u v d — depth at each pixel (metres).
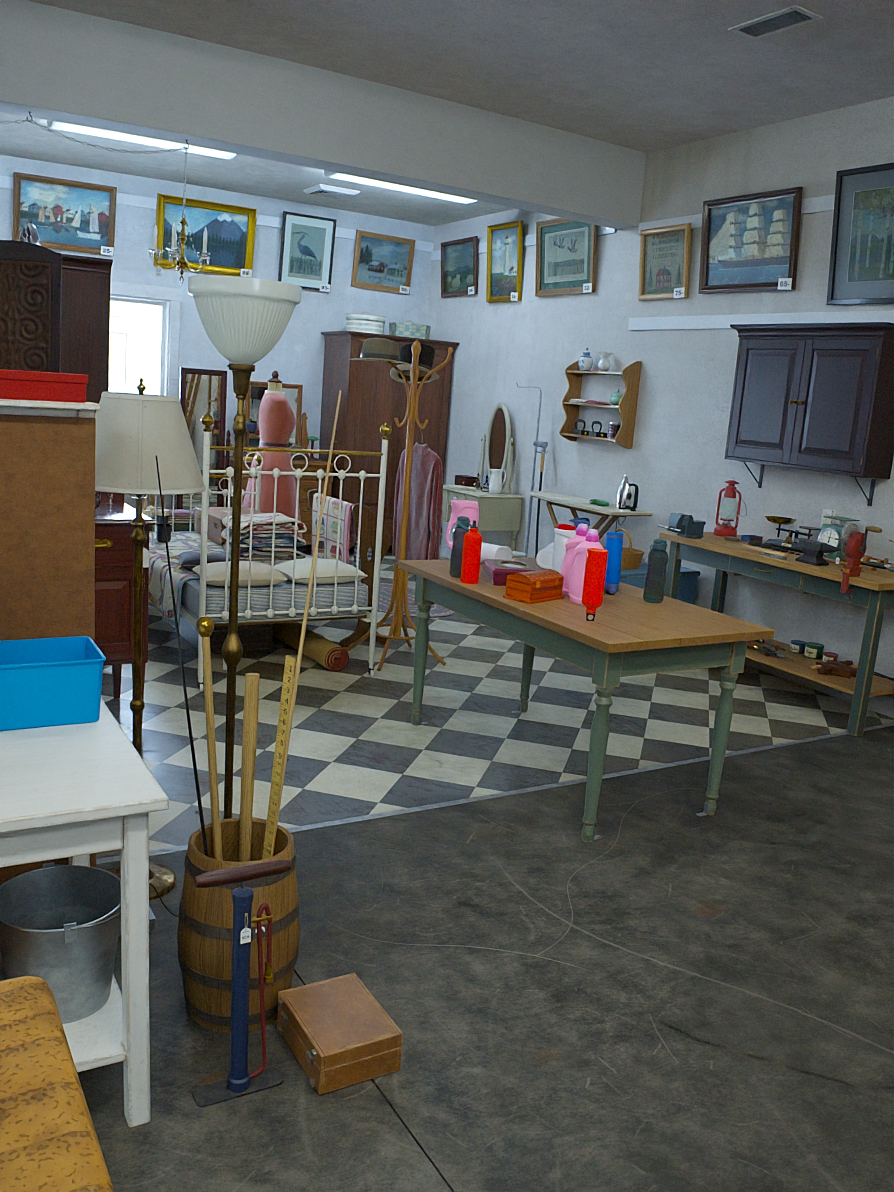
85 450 2.260
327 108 5.484
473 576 3.988
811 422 5.322
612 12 4.301
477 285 8.585
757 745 4.603
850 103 5.218
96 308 4.968
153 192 7.868
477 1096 2.122
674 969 2.679
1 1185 0.060
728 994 2.576
